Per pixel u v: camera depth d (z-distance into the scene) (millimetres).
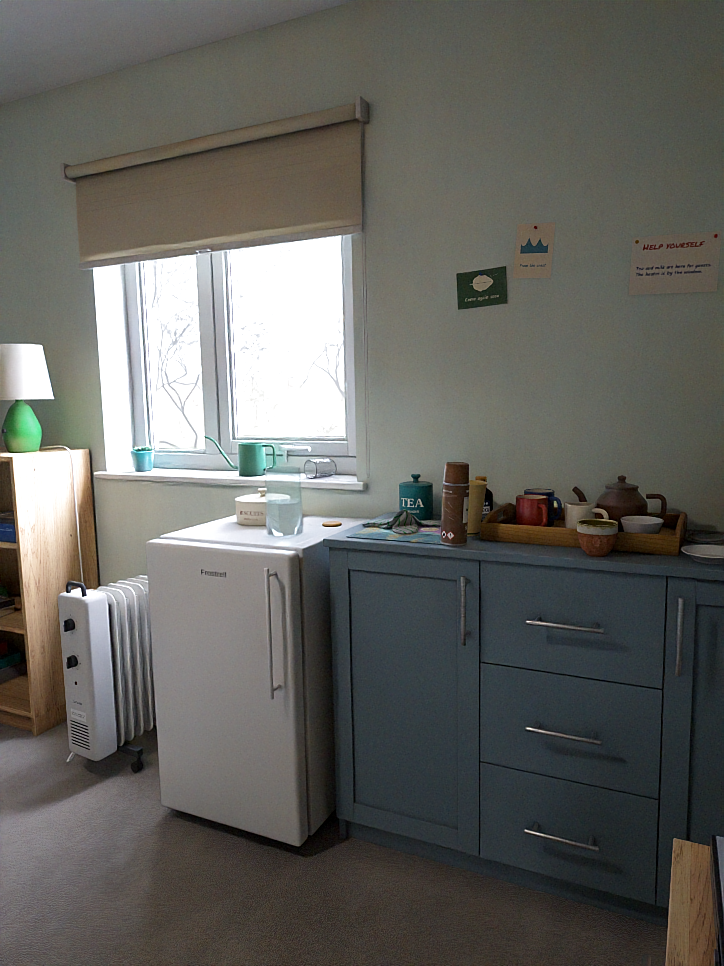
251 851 1895
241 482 2425
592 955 1523
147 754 2423
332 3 2088
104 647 2216
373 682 1826
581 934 1583
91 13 2116
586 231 1876
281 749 1824
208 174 2352
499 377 2026
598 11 1799
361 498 2269
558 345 1944
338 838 1943
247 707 1856
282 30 2188
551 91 1871
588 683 1575
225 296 2608
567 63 1846
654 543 1564
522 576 1611
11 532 2510
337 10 2102
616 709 1555
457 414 2094
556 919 1629
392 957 1529
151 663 2420
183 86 2371
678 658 1444
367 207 2138
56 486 2610
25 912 1685
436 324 2088
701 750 1495
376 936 1589
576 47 1832
